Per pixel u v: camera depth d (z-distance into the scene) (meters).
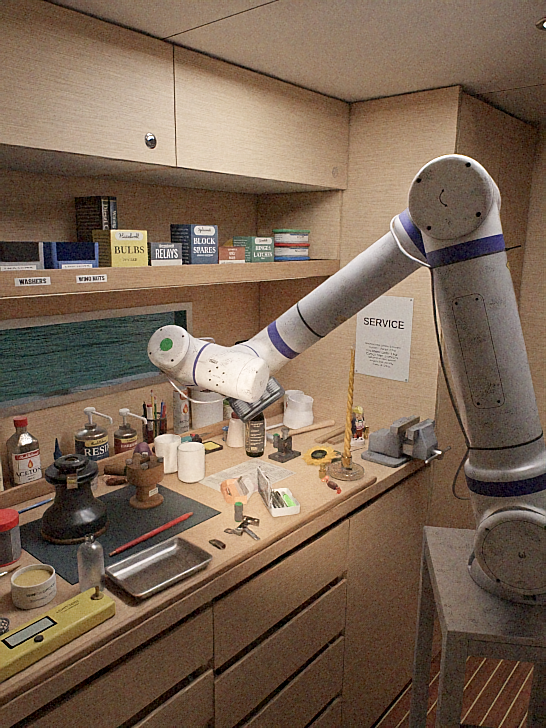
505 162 1.978
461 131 1.680
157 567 1.153
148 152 1.300
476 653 1.072
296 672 1.477
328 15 1.144
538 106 1.884
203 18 1.167
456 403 1.966
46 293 1.184
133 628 0.977
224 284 2.100
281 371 2.240
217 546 1.240
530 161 2.169
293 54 1.386
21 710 0.833
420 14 1.134
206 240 1.607
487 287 0.933
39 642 0.898
